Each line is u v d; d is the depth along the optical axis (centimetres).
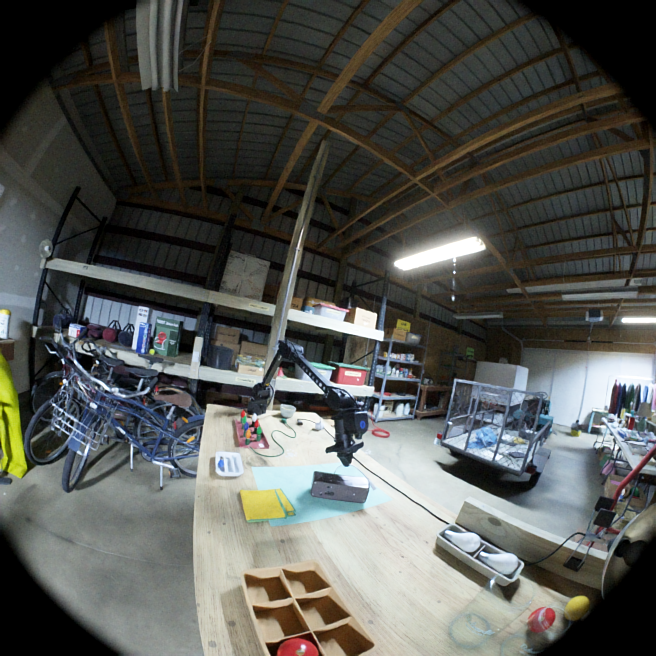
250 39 77.8
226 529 35.1
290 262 142.6
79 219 155.4
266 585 22.3
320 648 9.1
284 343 100.8
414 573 27.2
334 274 434.8
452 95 153.8
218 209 328.2
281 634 11.8
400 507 54.4
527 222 327.7
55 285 143.6
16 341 80.4
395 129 244.6
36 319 109.4
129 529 60.5
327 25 72.3
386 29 45.4
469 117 187.3
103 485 79.0
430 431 383.4
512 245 408.4
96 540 38.3
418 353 532.2
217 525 35.4
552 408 446.2
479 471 211.5
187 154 232.3
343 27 73.3
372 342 462.5
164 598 31.4
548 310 391.6
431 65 112.7
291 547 34.6
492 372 427.9
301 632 12.8
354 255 447.3
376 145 156.9
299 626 14.1
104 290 240.3
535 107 113.5
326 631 13.4
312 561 28.6
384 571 28.7
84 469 79.1
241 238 350.2
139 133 148.0
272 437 96.1
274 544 34.5
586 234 230.7
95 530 43.6
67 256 155.3
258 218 361.4
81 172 117.4
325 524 44.8
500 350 678.8
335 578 26.7
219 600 15.9
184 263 306.9
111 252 241.2
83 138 90.9
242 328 353.0
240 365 237.2
